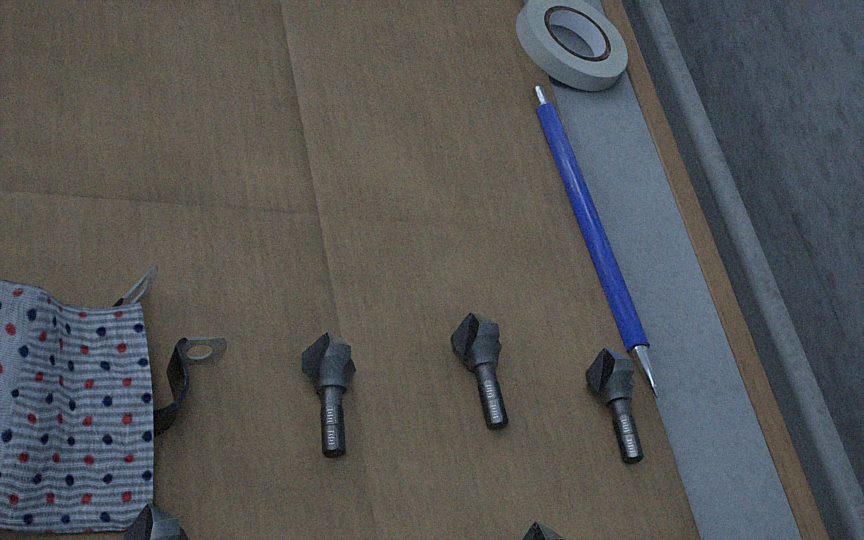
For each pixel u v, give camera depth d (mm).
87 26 469
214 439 388
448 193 481
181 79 469
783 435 471
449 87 515
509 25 551
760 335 567
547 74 540
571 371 450
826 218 697
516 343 449
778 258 731
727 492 447
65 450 357
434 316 444
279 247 439
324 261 442
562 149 507
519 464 420
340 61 503
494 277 464
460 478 409
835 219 690
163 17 485
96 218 421
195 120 460
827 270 693
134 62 466
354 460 400
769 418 474
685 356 478
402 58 516
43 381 351
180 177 442
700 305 497
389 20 527
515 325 454
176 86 466
